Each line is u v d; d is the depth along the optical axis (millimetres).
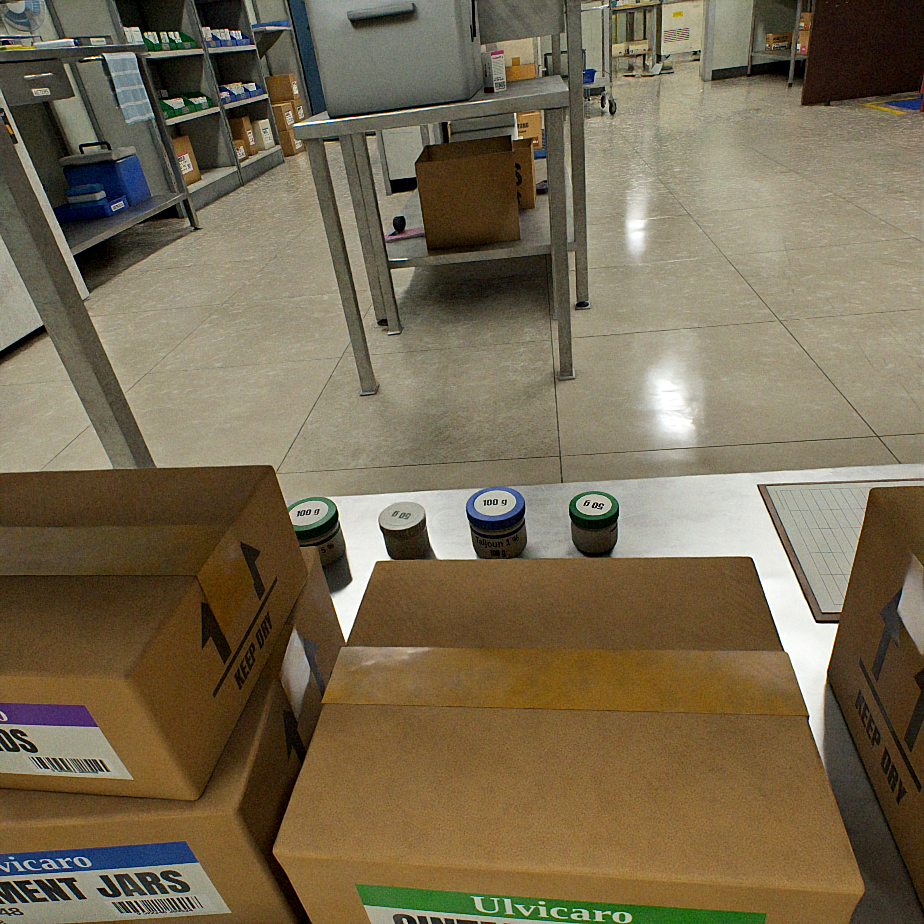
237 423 1653
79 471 520
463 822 365
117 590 392
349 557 805
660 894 340
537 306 2089
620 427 1421
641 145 4340
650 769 377
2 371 2172
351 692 447
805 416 1371
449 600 509
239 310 2416
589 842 348
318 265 2805
